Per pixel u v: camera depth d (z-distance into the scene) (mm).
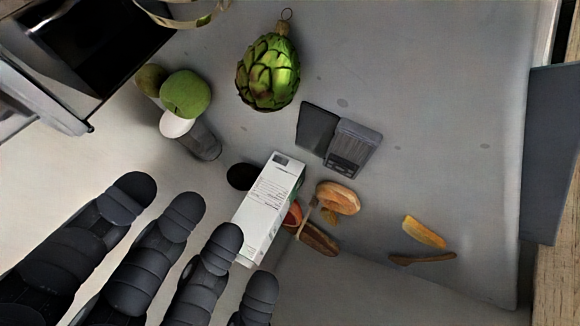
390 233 572
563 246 373
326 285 949
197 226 830
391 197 439
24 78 218
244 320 126
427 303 760
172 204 144
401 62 232
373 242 678
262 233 435
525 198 315
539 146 252
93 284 645
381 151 350
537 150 256
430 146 299
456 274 584
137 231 704
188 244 813
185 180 787
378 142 317
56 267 99
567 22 835
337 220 666
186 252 811
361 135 319
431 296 765
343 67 267
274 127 435
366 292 863
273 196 463
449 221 413
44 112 242
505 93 213
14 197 538
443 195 364
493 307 687
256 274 137
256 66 247
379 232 599
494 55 194
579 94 204
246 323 125
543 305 349
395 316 782
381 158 363
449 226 426
